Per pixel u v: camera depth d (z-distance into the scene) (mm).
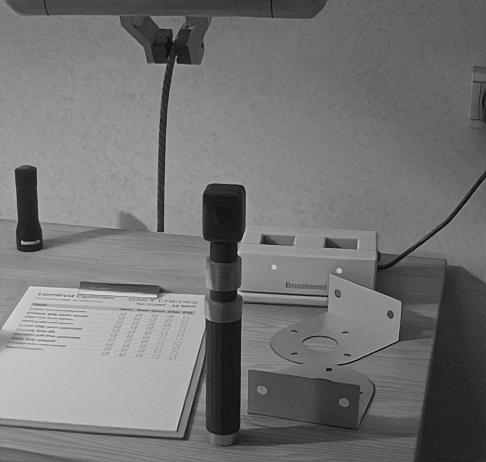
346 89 1302
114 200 1418
